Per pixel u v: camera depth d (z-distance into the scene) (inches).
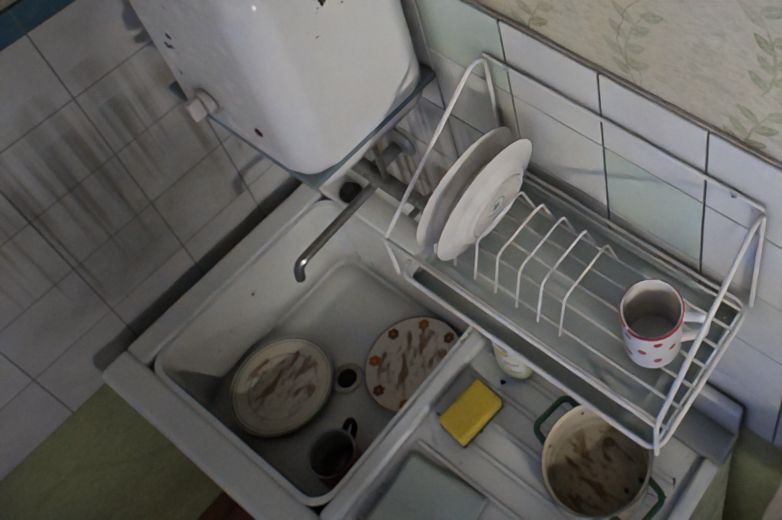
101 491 73.97
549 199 55.48
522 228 54.26
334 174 50.87
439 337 74.20
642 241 52.32
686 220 48.62
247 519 89.84
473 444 62.17
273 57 43.43
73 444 69.32
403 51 51.39
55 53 54.84
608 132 47.47
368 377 71.98
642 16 40.12
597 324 49.17
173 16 44.75
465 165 48.08
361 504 59.92
